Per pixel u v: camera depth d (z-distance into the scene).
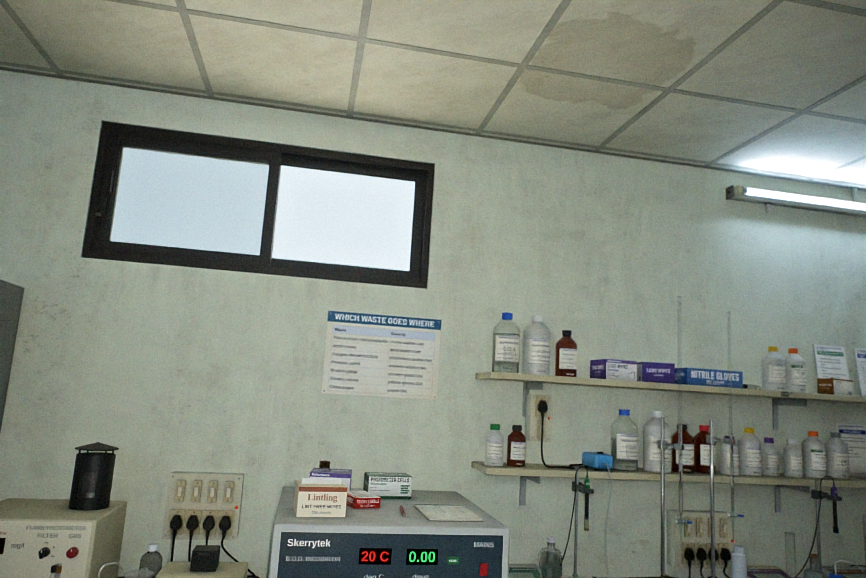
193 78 2.136
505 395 2.338
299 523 1.529
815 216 2.732
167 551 2.036
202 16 1.771
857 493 2.572
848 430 2.599
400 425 2.244
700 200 2.629
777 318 2.619
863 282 2.731
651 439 2.274
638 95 2.074
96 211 2.139
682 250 2.577
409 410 2.259
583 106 2.173
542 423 2.268
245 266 2.223
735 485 2.469
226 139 2.276
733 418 2.510
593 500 2.345
